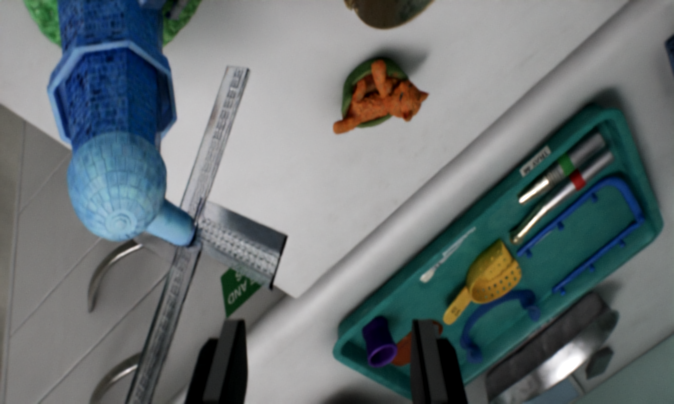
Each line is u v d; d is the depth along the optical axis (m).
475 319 0.702
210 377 0.178
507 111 0.524
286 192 0.481
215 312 0.698
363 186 0.505
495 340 0.745
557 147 0.520
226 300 0.693
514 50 0.462
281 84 0.414
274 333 0.610
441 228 0.577
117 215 0.240
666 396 0.916
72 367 0.842
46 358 0.891
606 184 0.598
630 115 0.558
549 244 0.649
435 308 0.658
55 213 1.027
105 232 0.244
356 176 0.495
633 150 0.554
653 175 0.635
